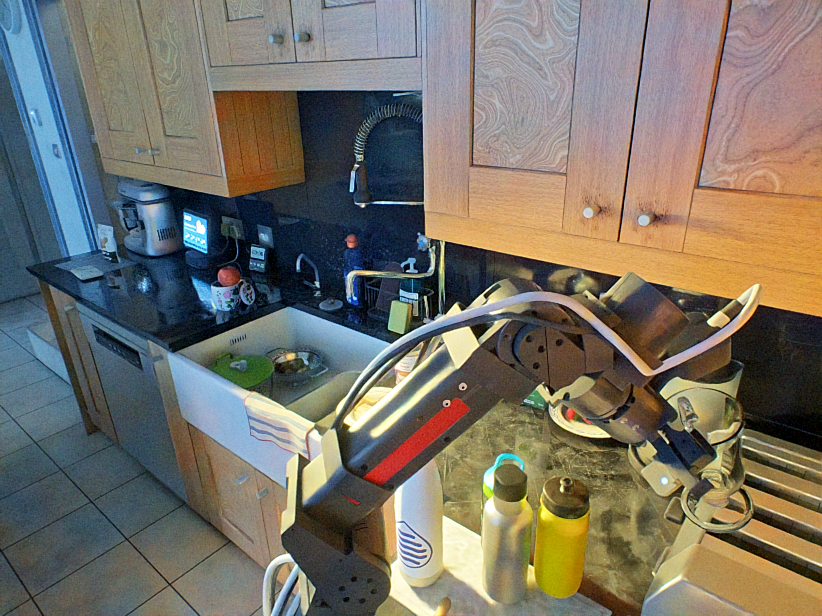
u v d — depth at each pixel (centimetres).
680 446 46.1
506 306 39.0
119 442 246.0
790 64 77.0
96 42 202.5
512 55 102.4
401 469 42.7
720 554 64.6
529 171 107.5
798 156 79.8
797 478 76.3
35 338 342.1
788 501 75.6
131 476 248.7
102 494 238.4
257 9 142.1
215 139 172.4
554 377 40.0
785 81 78.0
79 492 239.9
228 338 185.8
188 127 181.5
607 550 92.3
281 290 207.4
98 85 211.9
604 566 89.4
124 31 186.0
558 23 95.3
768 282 87.3
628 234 98.7
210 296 203.7
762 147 82.3
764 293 88.2
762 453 81.6
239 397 147.9
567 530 77.9
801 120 78.3
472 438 121.2
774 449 82.2
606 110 94.2
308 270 217.3
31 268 239.7
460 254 165.7
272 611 55.8
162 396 191.6
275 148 187.3
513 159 109.3
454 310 43.4
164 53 176.2
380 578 44.7
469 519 99.5
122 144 214.4
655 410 46.7
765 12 76.9
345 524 44.0
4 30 329.2
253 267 227.8
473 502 103.3
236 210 236.3
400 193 173.1
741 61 80.5
